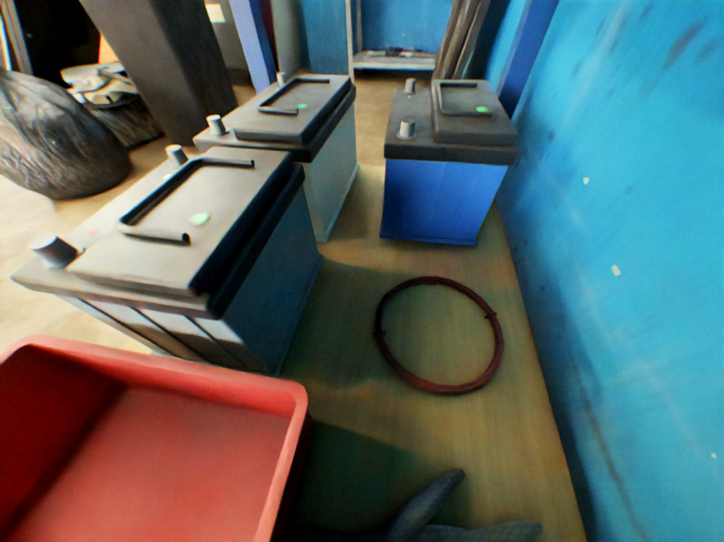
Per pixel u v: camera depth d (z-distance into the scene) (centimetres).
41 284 19.1
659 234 20.9
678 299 18.9
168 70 97.8
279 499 15.5
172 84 101.3
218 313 18.3
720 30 18.4
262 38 48.4
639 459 20.2
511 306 36.5
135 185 27.2
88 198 94.8
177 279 16.8
